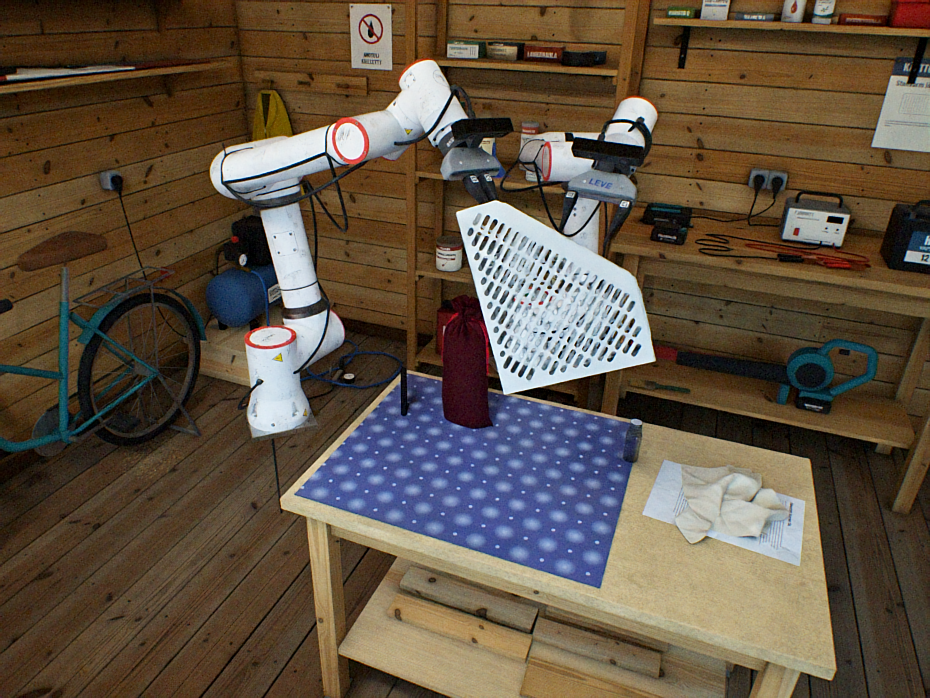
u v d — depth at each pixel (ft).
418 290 10.897
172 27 9.007
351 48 9.639
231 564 6.842
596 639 5.271
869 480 8.265
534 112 9.037
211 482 8.002
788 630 3.629
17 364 7.807
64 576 6.634
